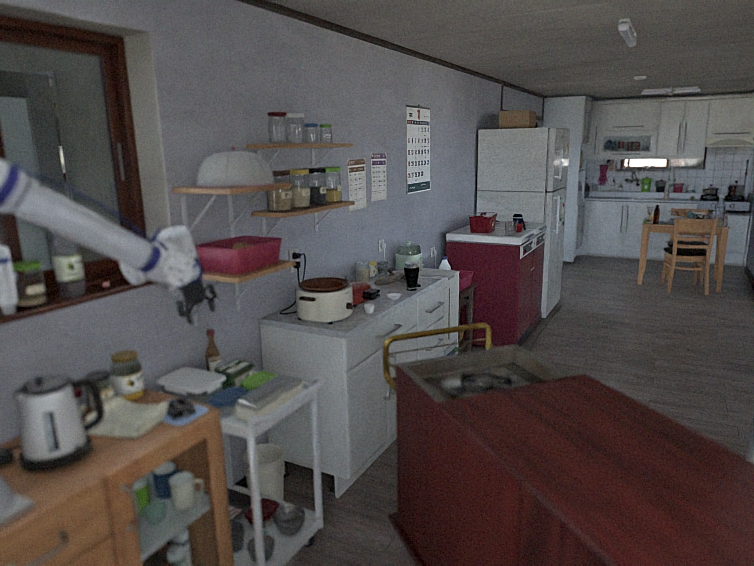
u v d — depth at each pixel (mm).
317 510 2296
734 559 1075
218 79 2295
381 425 2857
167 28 2050
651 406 3544
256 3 2394
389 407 2922
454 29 3109
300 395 1991
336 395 2537
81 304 1850
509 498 1450
